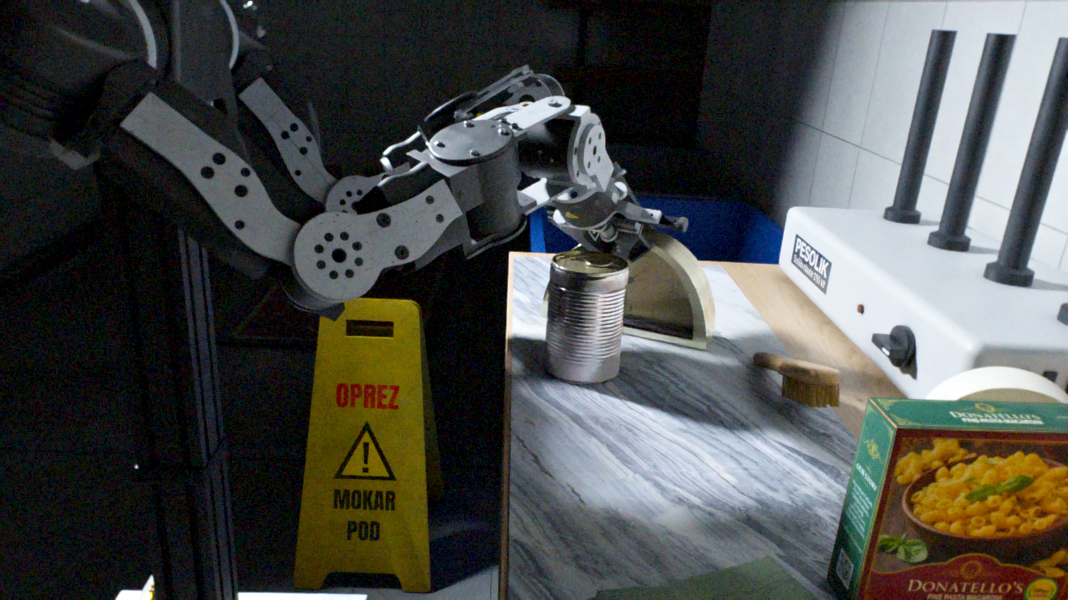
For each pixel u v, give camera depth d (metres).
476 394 2.666
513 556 0.519
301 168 0.786
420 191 0.564
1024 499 0.455
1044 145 0.754
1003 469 0.447
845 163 1.542
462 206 0.583
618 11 3.883
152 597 0.813
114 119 0.497
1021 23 1.027
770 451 0.663
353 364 1.705
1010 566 0.471
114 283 0.681
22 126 0.478
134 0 0.545
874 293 0.818
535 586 0.493
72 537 1.876
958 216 0.899
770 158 1.988
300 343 2.948
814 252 0.980
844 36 1.575
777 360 0.775
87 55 0.467
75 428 2.329
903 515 0.455
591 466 0.626
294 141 0.781
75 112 0.495
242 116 0.774
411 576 1.756
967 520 0.458
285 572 1.802
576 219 0.714
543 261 1.119
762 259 1.830
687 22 4.282
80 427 2.335
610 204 0.713
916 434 0.436
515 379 0.763
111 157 0.487
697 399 0.745
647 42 4.315
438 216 0.563
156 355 0.706
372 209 0.569
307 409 2.508
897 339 0.749
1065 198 0.931
